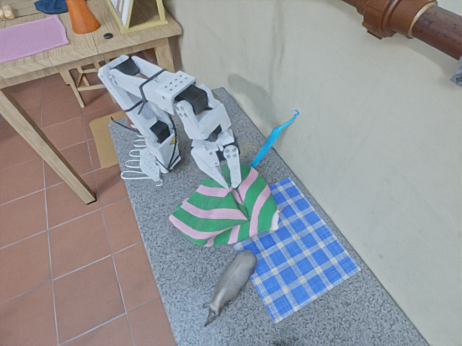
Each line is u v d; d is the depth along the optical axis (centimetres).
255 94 58.3
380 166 33.2
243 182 44.8
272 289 40.8
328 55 34.1
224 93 71.8
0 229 132.0
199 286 41.4
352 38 29.6
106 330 104.7
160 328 105.4
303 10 34.9
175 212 48.4
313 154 46.4
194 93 31.9
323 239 45.8
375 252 40.5
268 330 37.5
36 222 134.6
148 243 45.7
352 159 37.6
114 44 81.7
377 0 20.3
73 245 127.0
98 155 160.9
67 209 139.5
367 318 38.3
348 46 30.6
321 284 41.2
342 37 30.9
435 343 35.2
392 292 40.1
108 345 101.4
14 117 88.9
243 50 55.3
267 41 45.8
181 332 37.4
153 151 46.0
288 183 53.2
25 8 99.4
